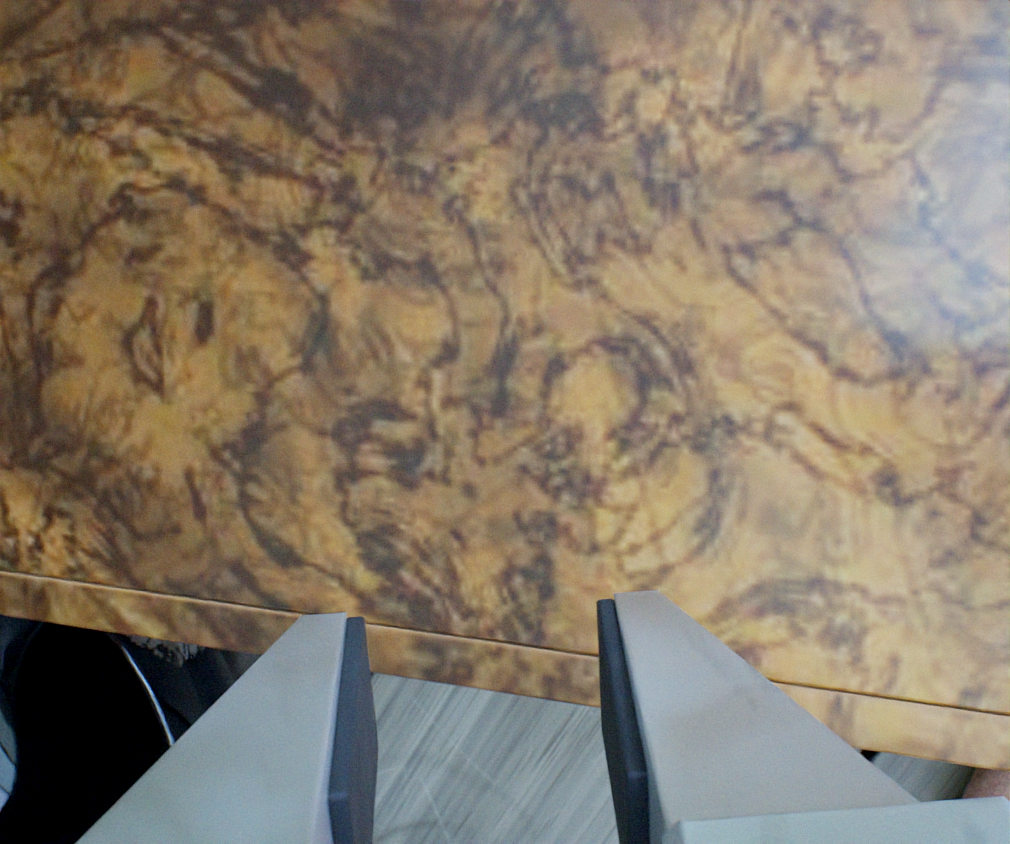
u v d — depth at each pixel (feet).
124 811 0.451
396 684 1.611
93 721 1.697
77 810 1.713
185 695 1.448
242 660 1.675
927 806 0.408
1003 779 1.302
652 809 0.469
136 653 1.408
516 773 1.578
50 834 1.712
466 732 1.591
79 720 1.703
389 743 1.626
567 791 1.560
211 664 1.528
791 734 0.470
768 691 0.495
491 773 1.588
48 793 1.722
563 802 1.564
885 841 0.396
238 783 0.461
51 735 1.717
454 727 1.595
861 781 0.443
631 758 0.480
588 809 1.555
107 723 1.690
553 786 1.565
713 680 0.503
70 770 1.714
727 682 0.502
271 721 0.495
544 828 1.576
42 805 1.721
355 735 0.505
